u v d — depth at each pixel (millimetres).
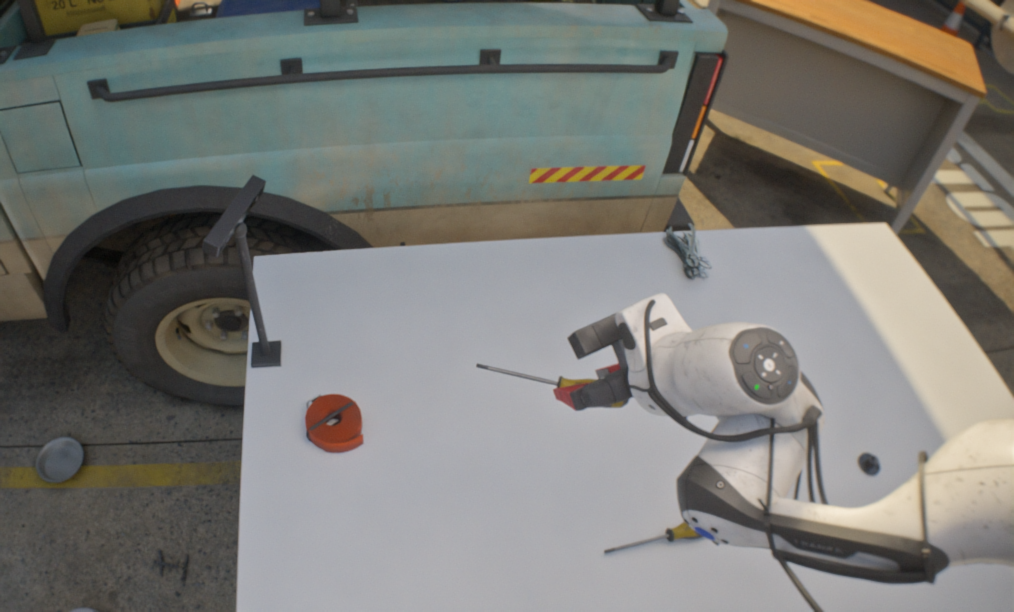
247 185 1029
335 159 1421
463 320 1325
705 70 1291
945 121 2136
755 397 487
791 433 516
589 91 1335
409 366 1251
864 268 1392
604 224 1627
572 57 1280
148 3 1433
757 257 1427
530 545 994
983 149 3162
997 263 2459
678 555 961
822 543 430
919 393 1132
